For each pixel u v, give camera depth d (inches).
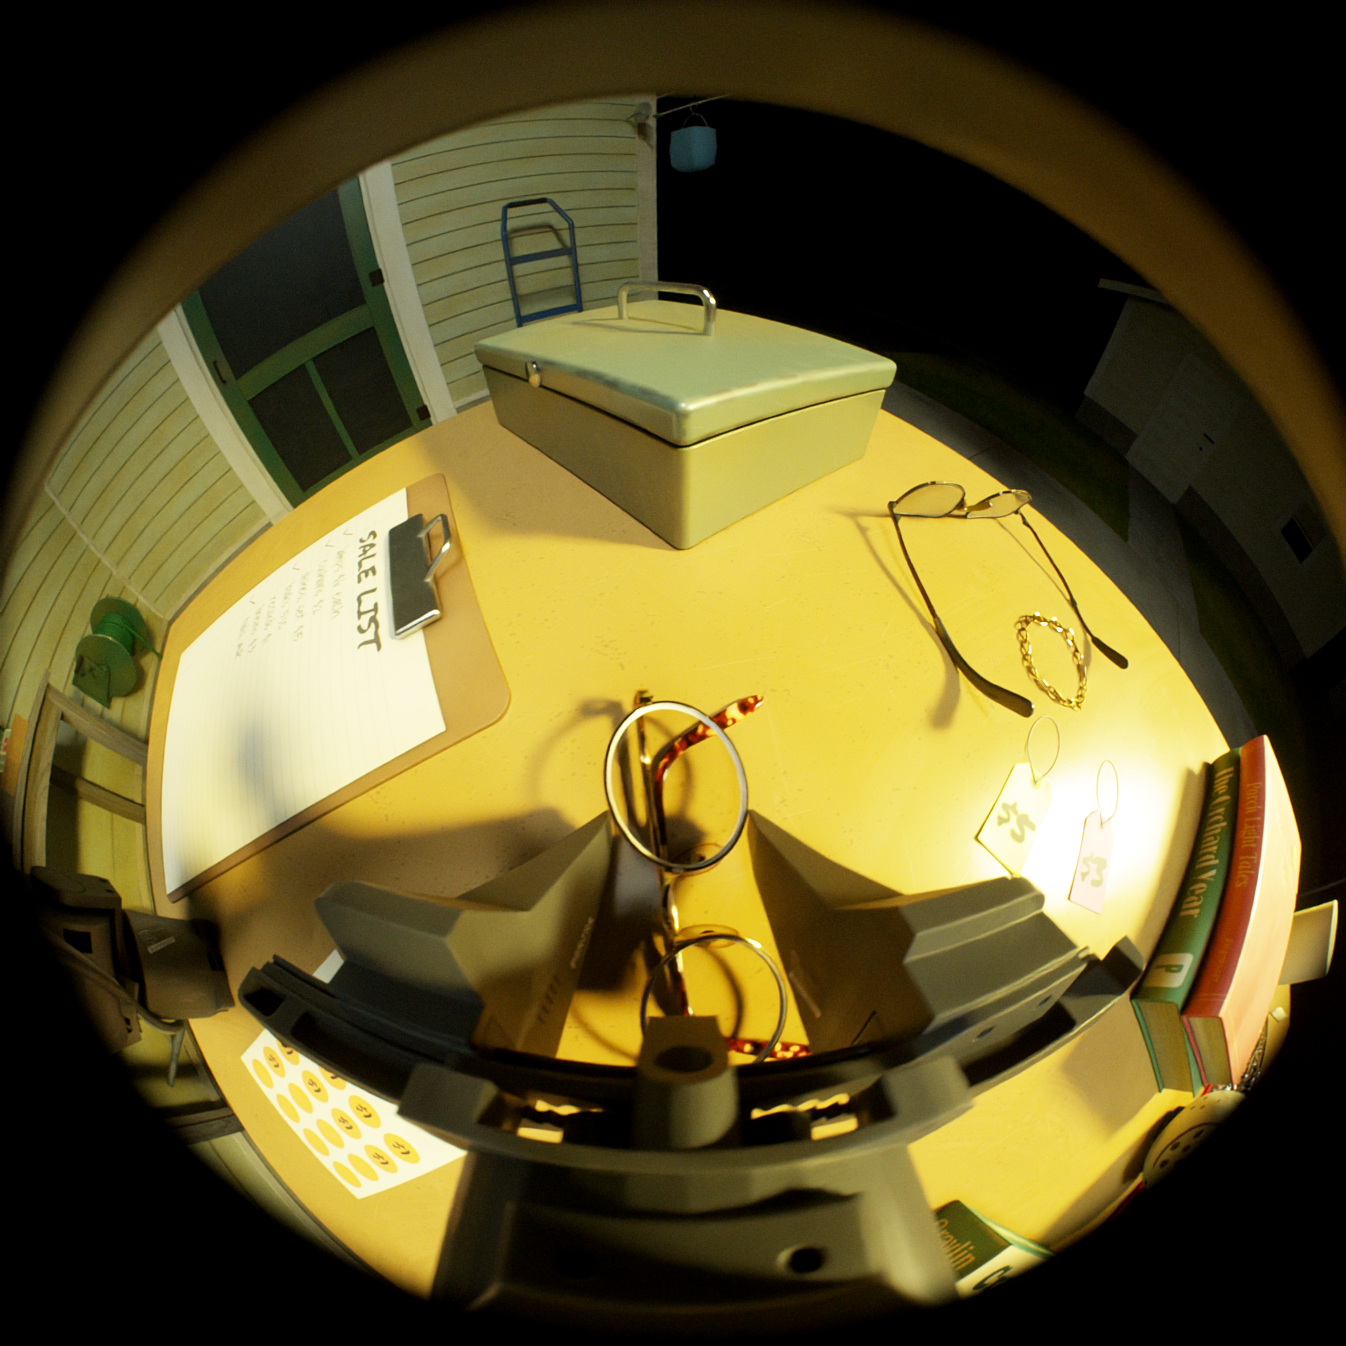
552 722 5.73
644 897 4.51
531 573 7.25
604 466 7.50
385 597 6.79
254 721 5.16
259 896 3.53
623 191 37.34
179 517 27.64
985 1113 2.07
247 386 25.89
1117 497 75.12
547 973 2.37
